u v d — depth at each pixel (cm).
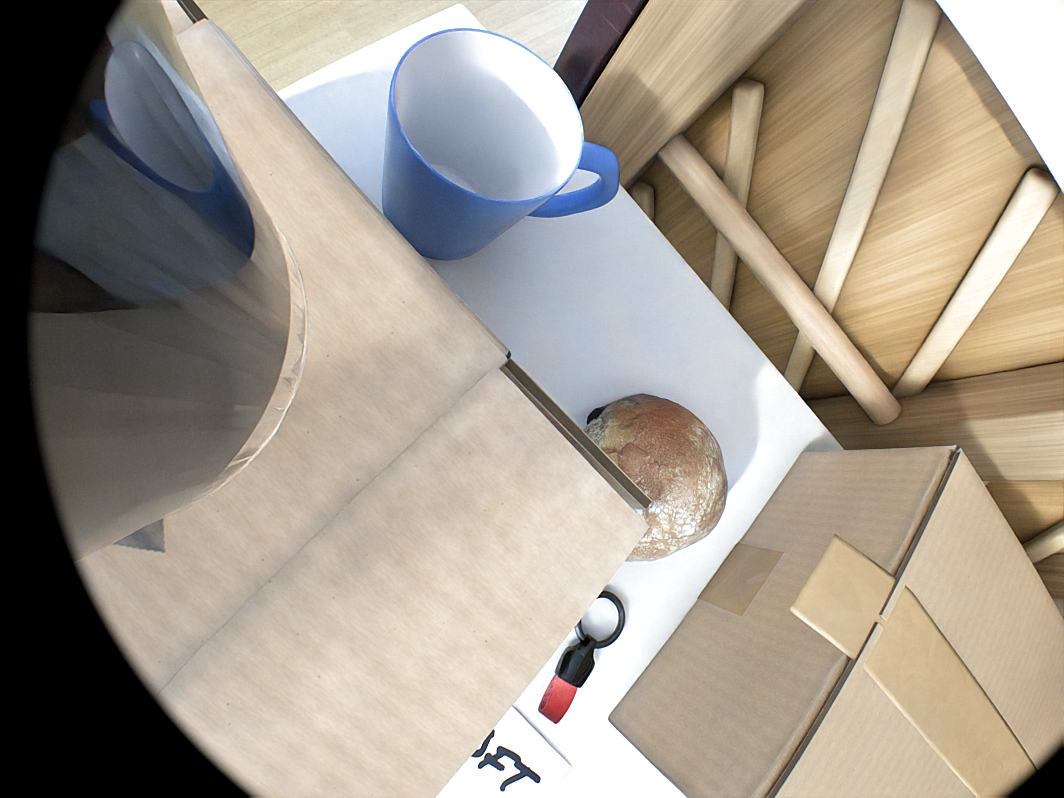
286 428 12.9
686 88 34.8
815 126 36.7
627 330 36.3
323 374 13.5
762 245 41.8
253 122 14.0
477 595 14.0
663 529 28.2
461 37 23.5
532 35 127.4
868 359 48.5
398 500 13.7
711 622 31.0
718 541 35.8
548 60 127.8
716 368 39.0
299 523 12.5
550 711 27.7
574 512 15.8
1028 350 36.8
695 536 29.9
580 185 37.2
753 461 38.6
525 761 27.1
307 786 10.9
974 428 37.9
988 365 40.1
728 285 52.0
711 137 43.2
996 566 28.6
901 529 27.1
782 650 25.6
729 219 41.4
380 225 15.1
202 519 11.5
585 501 16.0
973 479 29.2
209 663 10.8
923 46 27.3
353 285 14.3
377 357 14.2
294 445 12.8
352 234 14.6
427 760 12.4
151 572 10.7
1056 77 21.0
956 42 27.3
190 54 13.4
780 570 30.9
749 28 29.2
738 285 53.3
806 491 35.8
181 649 10.5
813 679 22.9
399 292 14.9
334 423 13.4
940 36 27.7
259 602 11.7
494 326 32.2
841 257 40.7
